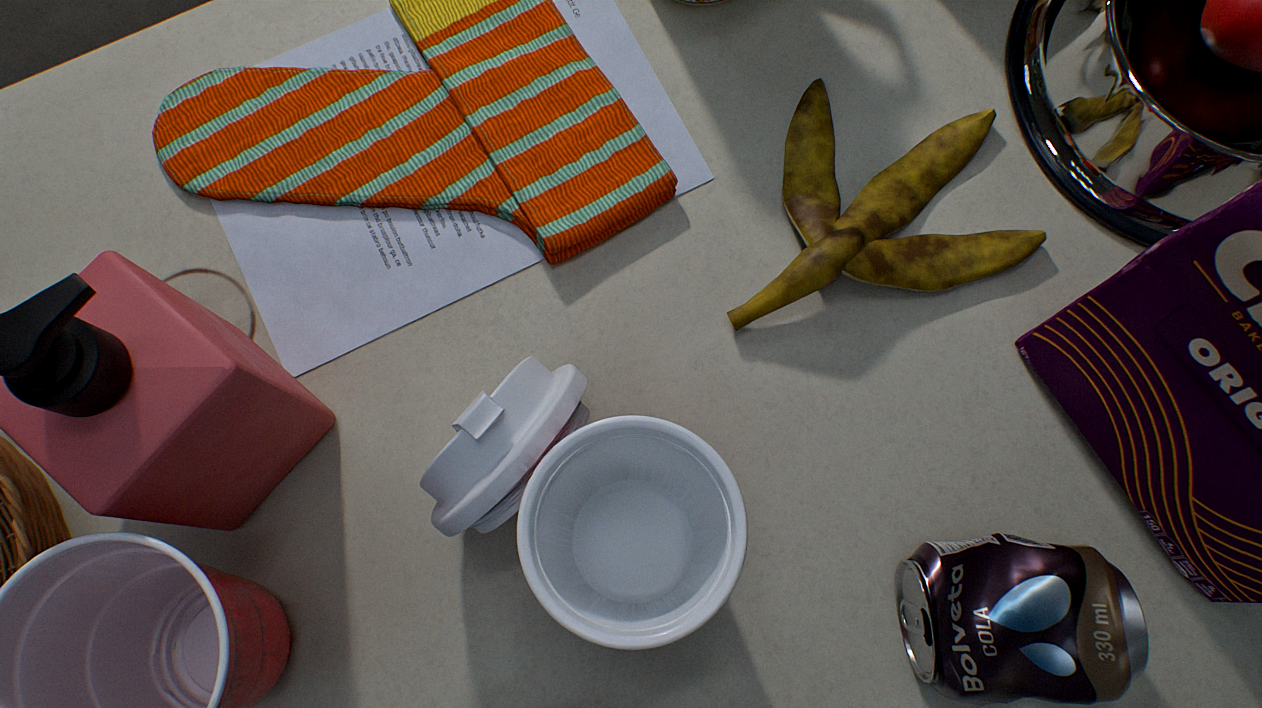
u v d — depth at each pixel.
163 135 0.519
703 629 0.468
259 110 0.523
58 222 0.515
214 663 0.458
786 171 0.520
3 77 0.760
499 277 0.509
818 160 0.520
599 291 0.509
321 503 0.481
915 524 0.482
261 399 0.401
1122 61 0.480
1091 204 0.515
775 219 0.519
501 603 0.470
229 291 0.507
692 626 0.367
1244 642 0.470
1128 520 0.483
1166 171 0.491
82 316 0.368
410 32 0.536
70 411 0.343
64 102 0.531
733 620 0.470
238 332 0.475
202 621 0.463
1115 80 0.485
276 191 0.512
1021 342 0.494
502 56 0.527
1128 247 0.518
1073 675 0.435
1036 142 0.524
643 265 0.512
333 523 0.479
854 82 0.539
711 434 0.491
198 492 0.411
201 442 0.383
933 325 0.506
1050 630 0.433
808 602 0.472
